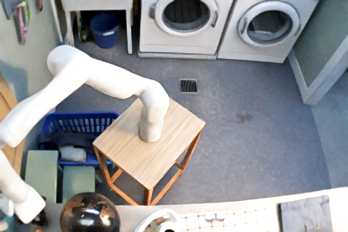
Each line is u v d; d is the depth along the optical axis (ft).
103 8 6.541
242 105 7.784
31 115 2.030
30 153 4.738
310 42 7.607
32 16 4.968
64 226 2.522
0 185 2.056
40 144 5.615
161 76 7.945
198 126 4.425
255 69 8.513
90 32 8.521
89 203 2.602
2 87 3.049
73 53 2.122
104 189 6.231
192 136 4.330
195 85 7.917
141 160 4.051
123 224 3.120
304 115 7.895
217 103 7.716
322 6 6.751
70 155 6.060
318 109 8.084
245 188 6.615
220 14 7.061
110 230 2.588
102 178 6.352
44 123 5.877
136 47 8.383
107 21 8.119
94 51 8.146
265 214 3.343
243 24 7.029
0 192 3.065
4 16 3.693
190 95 7.741
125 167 3.971
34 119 2.066
